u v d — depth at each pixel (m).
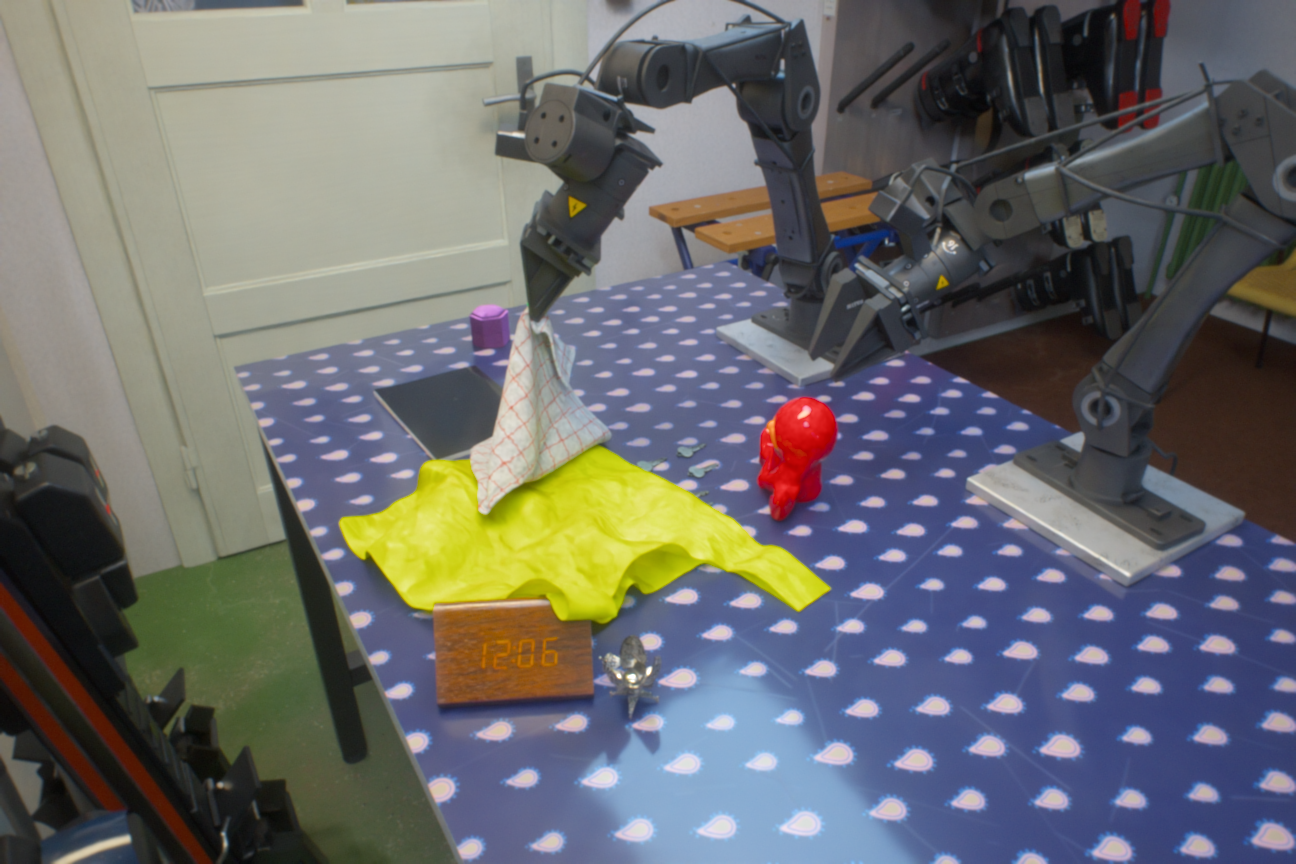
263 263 1.903
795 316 1.289
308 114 1.820
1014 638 0.795
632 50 0.848
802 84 1.020
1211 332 3.322
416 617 0.817
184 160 1.747
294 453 1.064
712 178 2.402
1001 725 0.710
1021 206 0.886
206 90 1.714
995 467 1.013
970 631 0.803
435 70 1.903
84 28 1.572
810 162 1.112
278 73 1.752
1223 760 0.681
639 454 1.064
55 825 0.947
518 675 0.719
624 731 0.704
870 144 2.545
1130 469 0.912
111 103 1.639
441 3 1.849
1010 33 2.212
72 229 1.713
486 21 1.903
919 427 1.121
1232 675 0.757
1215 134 0.738
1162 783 0.663
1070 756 0.684
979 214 0.918
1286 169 0.717
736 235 1.923
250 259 1.887
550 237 0.890
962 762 0.679
